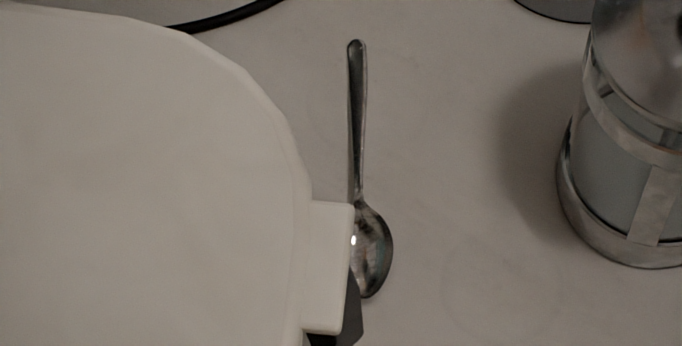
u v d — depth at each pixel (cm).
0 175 56.1
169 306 54.2
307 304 54.6
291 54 87.2
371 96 86.2
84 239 55.2
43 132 56.7
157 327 54.0
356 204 82.5
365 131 85.4
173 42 58.0
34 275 54.7
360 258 82.5
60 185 56.0
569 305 81.6
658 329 81.1
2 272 54.8
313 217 55.8
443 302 81.8
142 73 57.6
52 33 58.2
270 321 54.0
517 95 86.1
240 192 55.8
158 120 56.9
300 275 54.8
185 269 54.7
